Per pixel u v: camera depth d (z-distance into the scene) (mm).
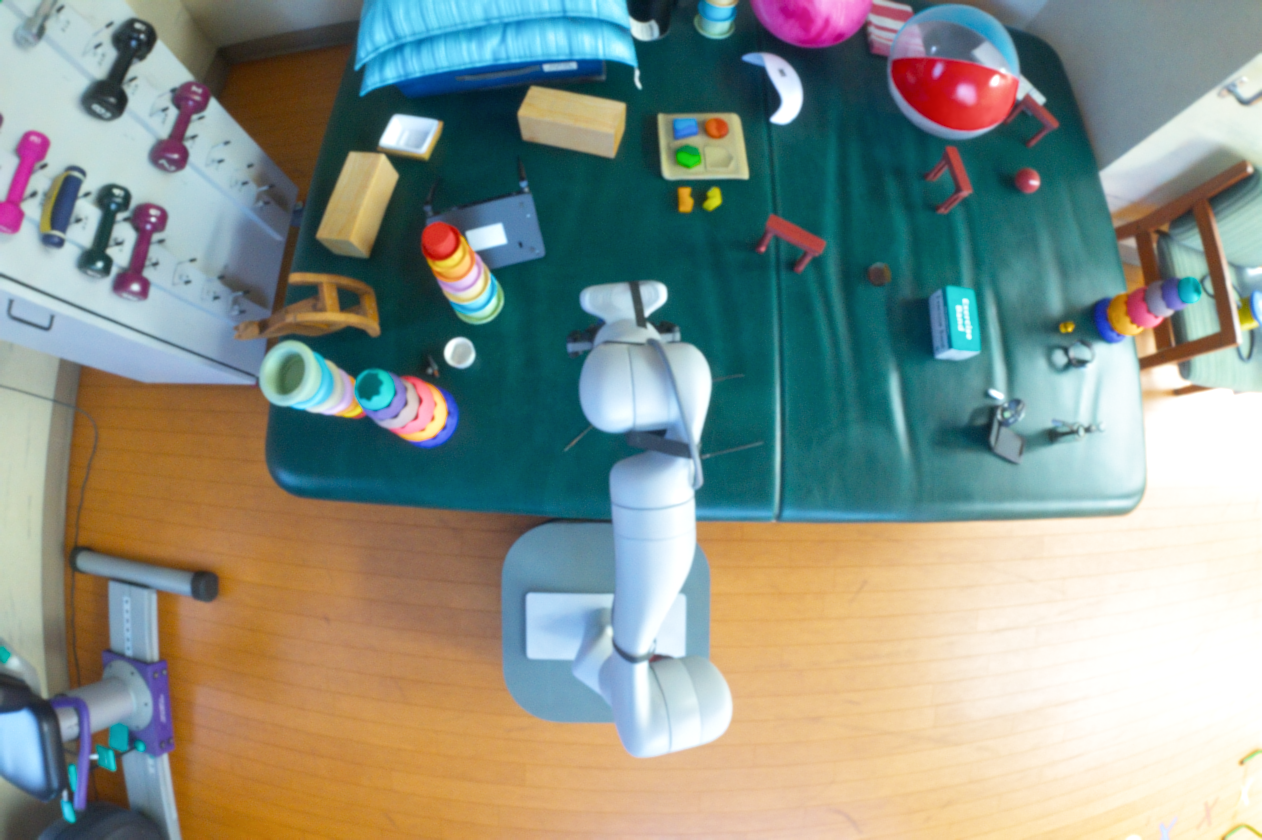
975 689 1470
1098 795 1409
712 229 1104
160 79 840
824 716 1459
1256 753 1392
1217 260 1000
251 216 1276
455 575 1497
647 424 441
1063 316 1102
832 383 1068
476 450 1037
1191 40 781
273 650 1451
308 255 1084
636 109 1139
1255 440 1602
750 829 1409
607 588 1210
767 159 1129
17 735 809
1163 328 1230
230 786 1380
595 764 1433
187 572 1417
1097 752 1433
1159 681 1467
